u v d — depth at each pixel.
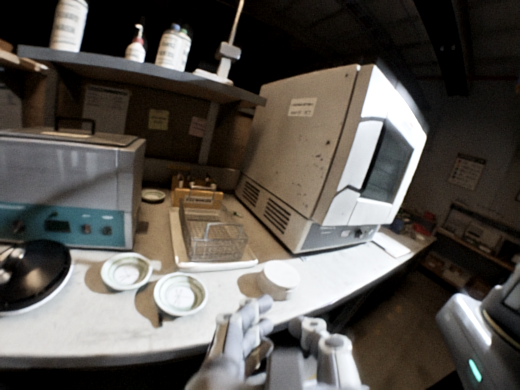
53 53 0.296
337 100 0.389
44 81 0.465
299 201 0.504
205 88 0.557
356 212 0.484
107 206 0.303
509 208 1.387
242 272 0.413
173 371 0.733
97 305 0.226
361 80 0.328
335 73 0.388
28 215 0.235
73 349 0.153
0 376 0.355
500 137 1.466
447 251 2.166
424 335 1.139
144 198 0.606
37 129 0.274
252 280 0.394
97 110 0.614
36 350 0.128
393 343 1.073
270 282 0.354
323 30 2.528
